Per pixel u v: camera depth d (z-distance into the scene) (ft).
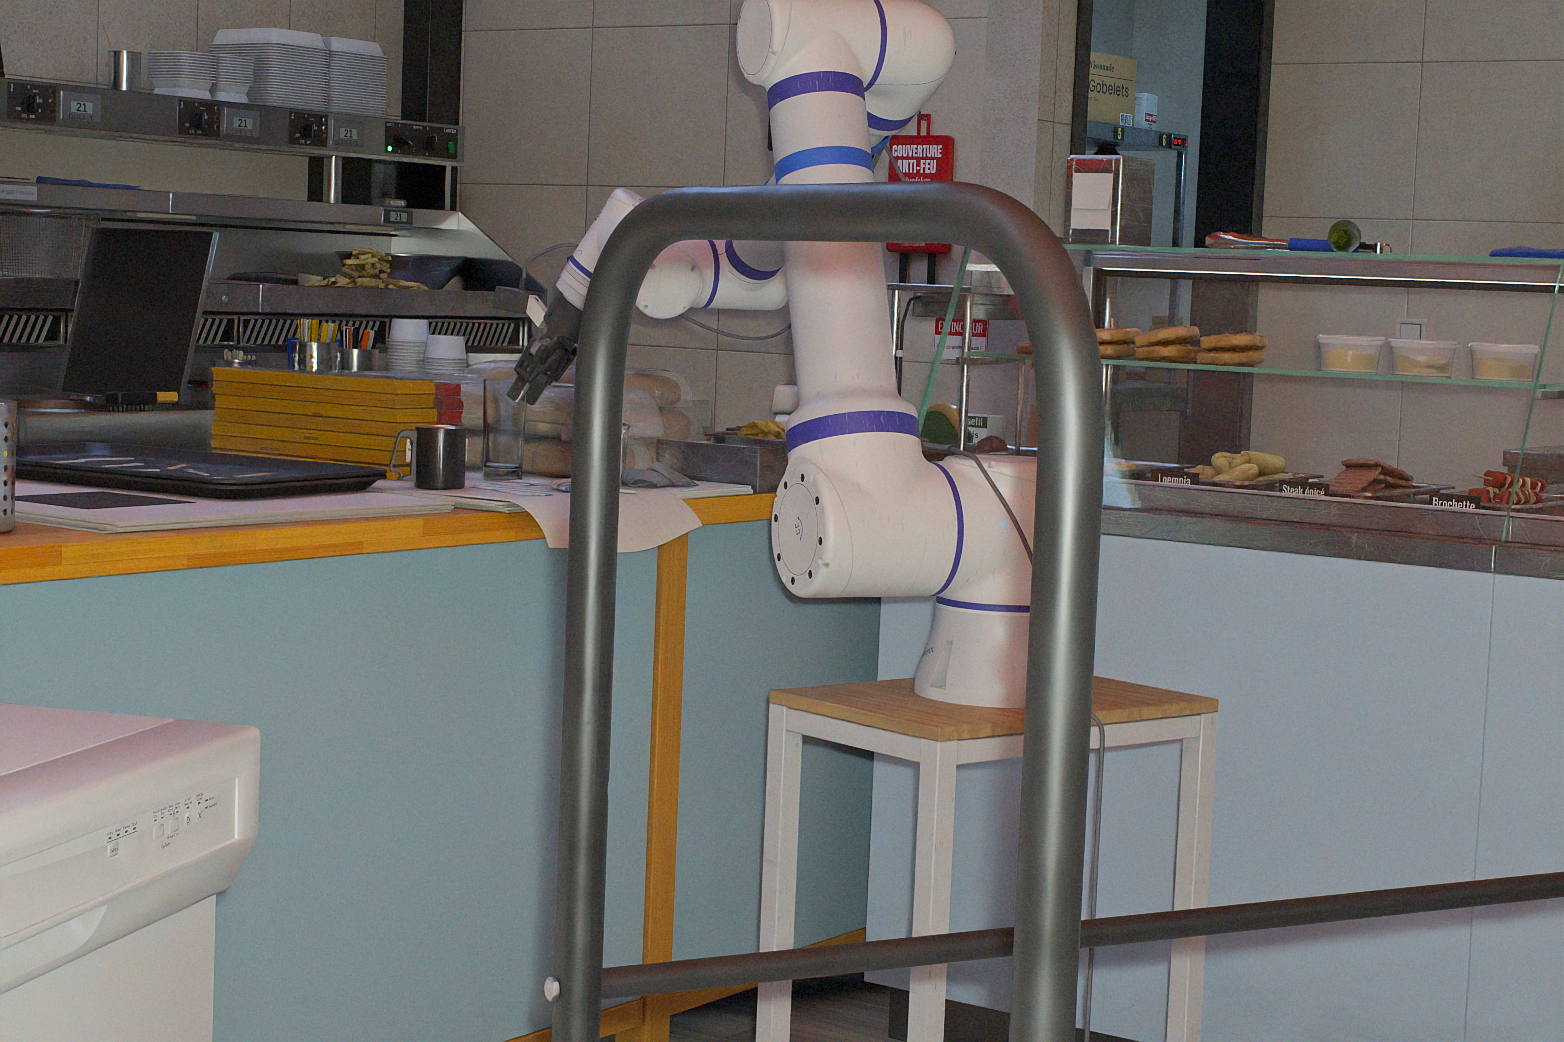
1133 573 13.100
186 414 17.545
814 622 14.182
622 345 5.131
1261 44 23.460
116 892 5.862
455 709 11.891
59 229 20.573
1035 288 3.816
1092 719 10.176
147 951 6.240
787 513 10.164
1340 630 12.488
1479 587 12.091
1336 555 12.483
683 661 13.192
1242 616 12.773
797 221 4.406
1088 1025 10.137
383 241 23.499
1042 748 3.810
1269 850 12.748
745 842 13.827
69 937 5.773
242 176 22.030
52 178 20.206
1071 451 3.768
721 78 22.117
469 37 23.684
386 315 21.607
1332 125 23.357
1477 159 22.620
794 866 10.437
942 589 10.211
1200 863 10.658
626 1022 13.085
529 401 12.772
